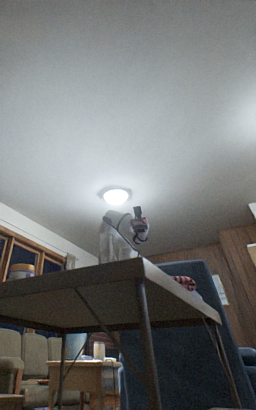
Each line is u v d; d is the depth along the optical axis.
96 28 1.951
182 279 0.807
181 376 1.268
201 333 1.312
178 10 1.846
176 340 1.350
